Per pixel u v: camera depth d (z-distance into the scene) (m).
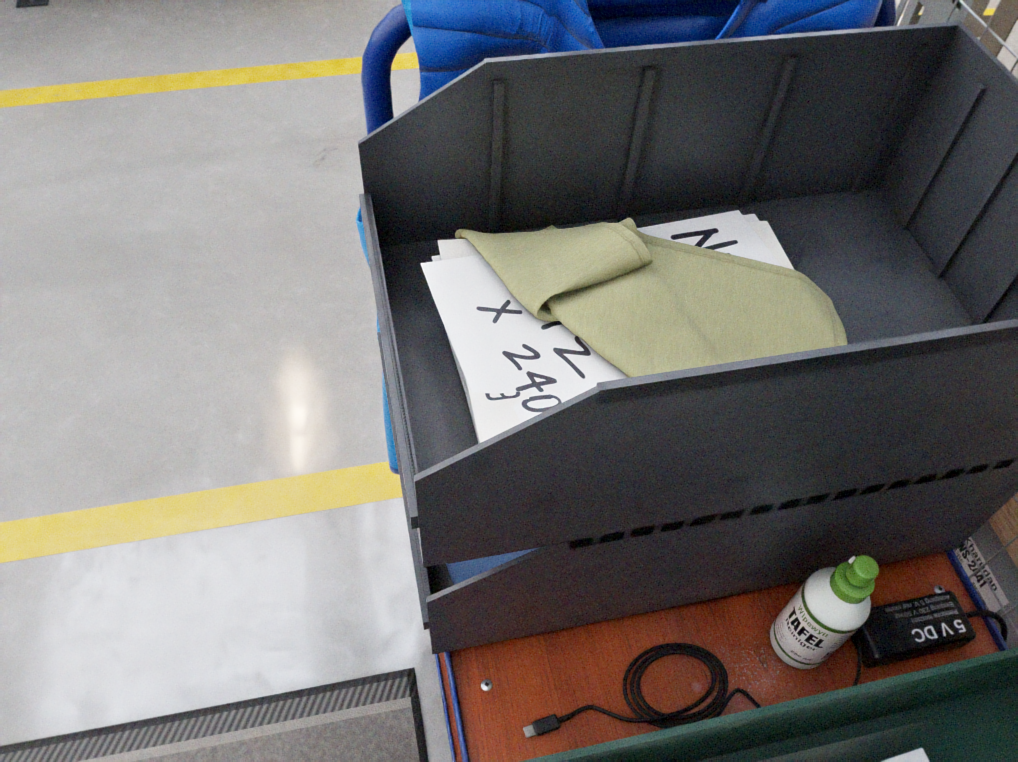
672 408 0.463
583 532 0.568
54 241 1.857
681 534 0.607
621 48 0.628
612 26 0.745
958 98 0.685
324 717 1.262
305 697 1.281
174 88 2.217
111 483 1.496
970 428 0.568
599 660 0.716
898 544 0.730
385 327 0.597
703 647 0.726
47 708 1.258
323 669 1.312
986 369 0.505
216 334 1.713
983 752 0.666
